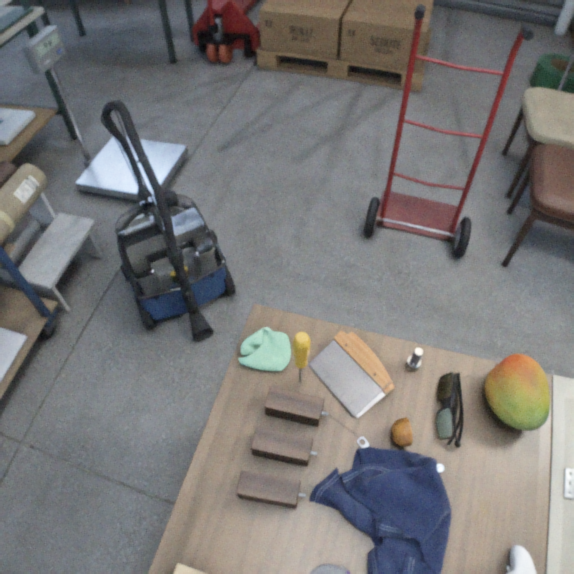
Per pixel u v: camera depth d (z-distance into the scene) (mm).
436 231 2193
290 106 2976
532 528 785
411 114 2921
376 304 2090
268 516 817
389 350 1007
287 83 3145
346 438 899
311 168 2615
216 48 3264
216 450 889
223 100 3036
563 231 2335
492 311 2058
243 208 2442
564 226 1871
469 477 846
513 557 735
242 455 883
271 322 1052
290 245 2292
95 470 1680
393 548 759
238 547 786
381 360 994
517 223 2367
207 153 2711
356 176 2573
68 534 1541
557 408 917
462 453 874
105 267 2237
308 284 2158
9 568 1466
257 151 2710
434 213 2397
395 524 764
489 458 866
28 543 1517
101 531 1552
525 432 892
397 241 2299
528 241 2295
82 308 2102
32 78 3366
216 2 3028
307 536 796
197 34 3282
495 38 3612
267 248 2284
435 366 983
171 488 1646
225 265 2017
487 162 2649
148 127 2886
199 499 835
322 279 2173
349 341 971
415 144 2739
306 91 3081
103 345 1990
